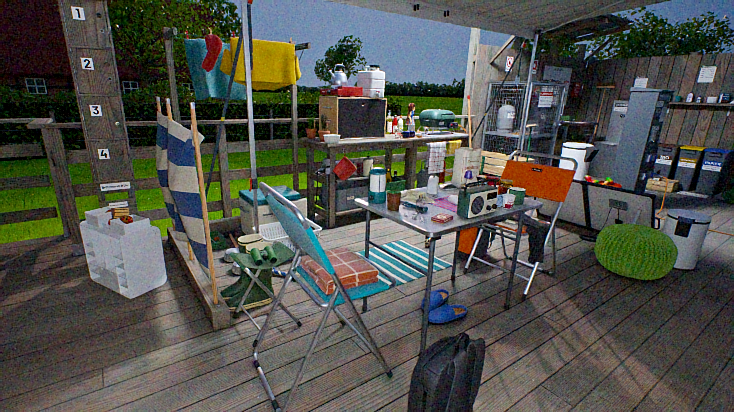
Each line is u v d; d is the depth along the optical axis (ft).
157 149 8.537
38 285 7.851
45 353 5.878
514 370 5.788
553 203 12.564
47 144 9.675
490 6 9.142
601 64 21.068
